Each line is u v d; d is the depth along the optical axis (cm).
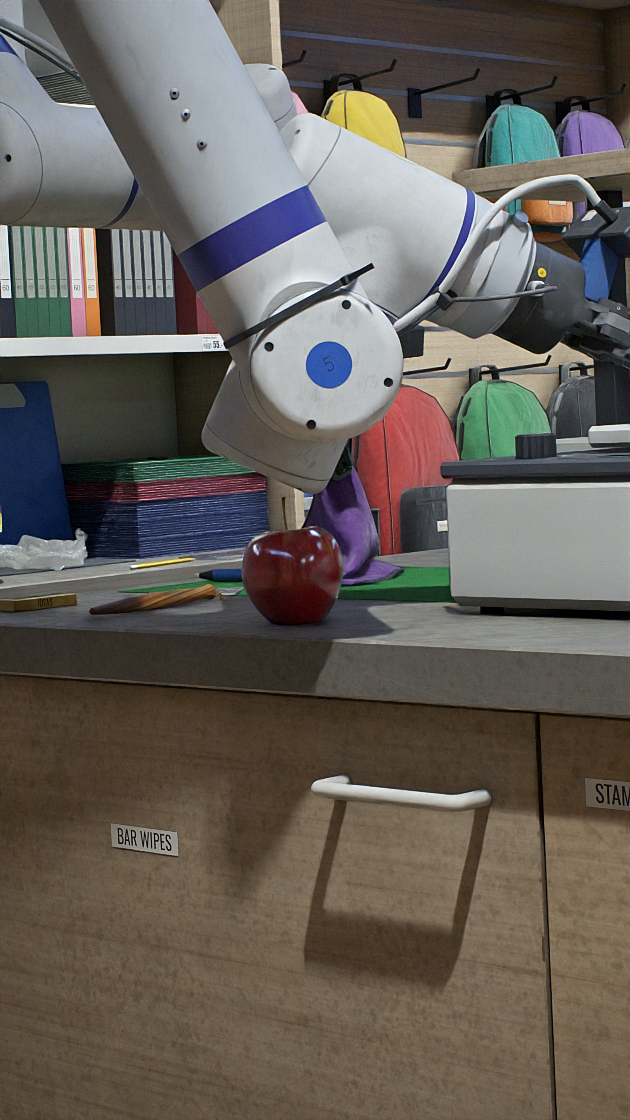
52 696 182.3
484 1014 154.0
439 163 505.1
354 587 199.3
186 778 172.3
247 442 164.9
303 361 149.4
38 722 183.8
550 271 169.8
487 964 153.4
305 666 160.0
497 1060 153.5
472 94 512.8
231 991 170.9
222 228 149.7
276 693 165.4
